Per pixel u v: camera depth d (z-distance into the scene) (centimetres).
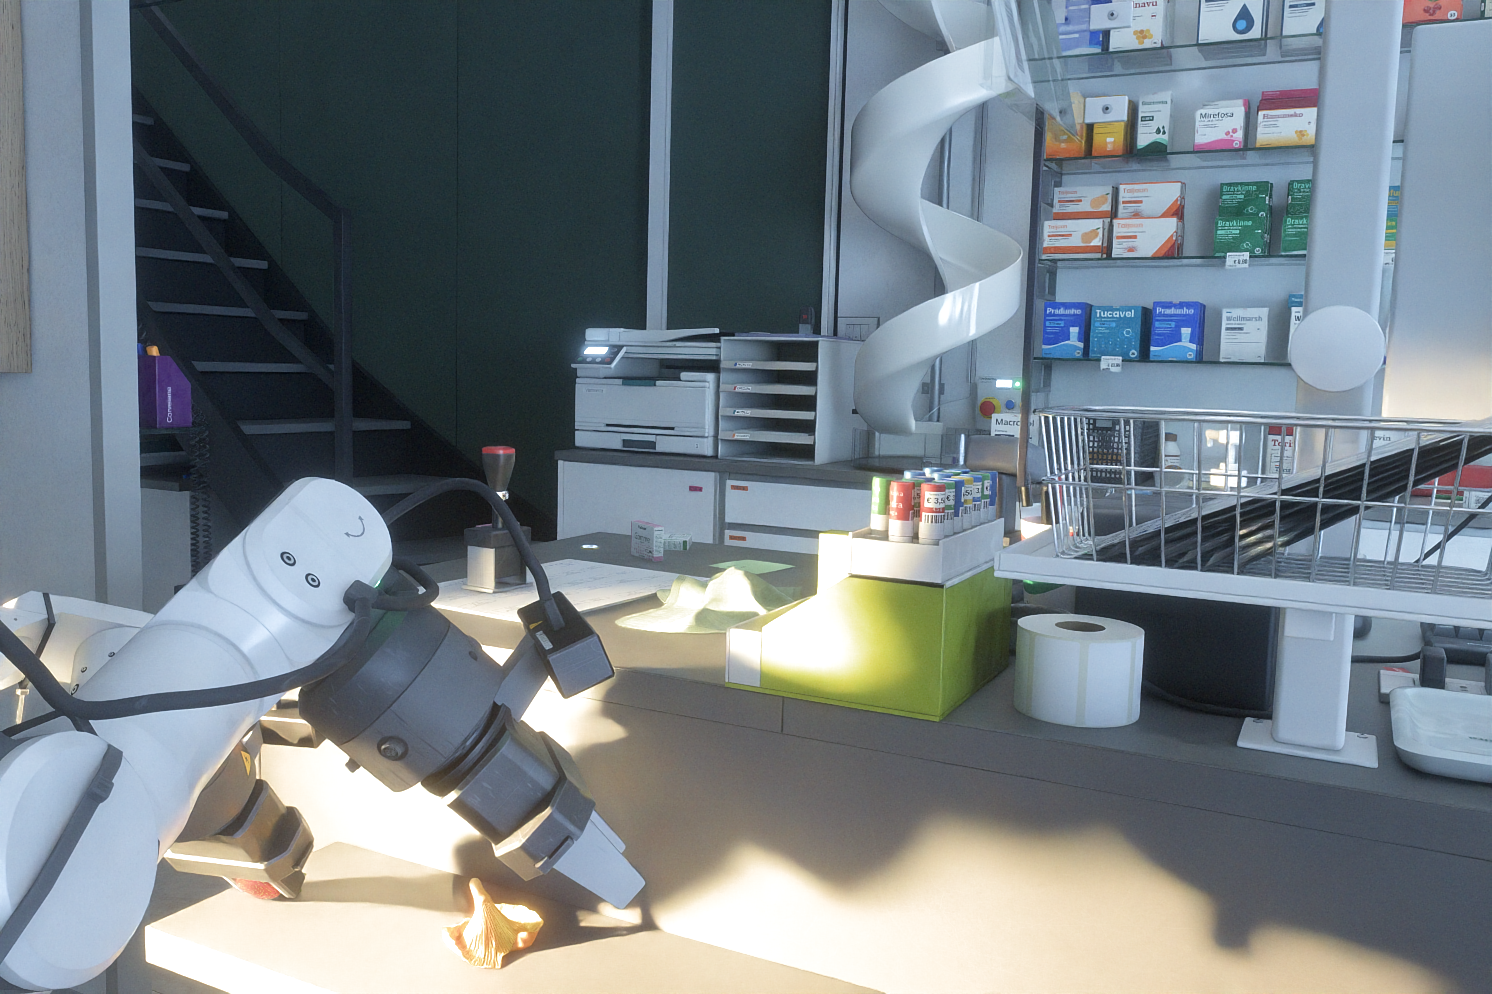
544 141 393.8
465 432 418.2
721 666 97.4
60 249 194.5
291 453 387.8
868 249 333.9
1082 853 80.4
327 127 436.5
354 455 408.4
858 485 291.3
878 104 278.6
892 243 330.6
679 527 313.4
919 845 85.7
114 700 44.4
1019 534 130.6
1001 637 97.4
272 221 452.8
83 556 197.9
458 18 405.9
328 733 62.3
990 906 83.6
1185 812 77.1
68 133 191.4
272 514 57.2
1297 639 78.4
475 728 64.2
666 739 94.8
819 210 342.9
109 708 44.2
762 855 91.6
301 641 54.8
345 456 340.6
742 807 92.1
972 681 90.6
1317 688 78.0
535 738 69.3
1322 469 60.0
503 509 67.6
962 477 89.3
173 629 52.4
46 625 81.2
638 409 323.8
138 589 200.5
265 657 53.8
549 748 69.4
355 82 428.8
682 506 312.5
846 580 86.0
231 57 456.0
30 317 198.2
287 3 440.8
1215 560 66.7
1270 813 74.7
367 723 61.2
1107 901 79.8
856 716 87.0
